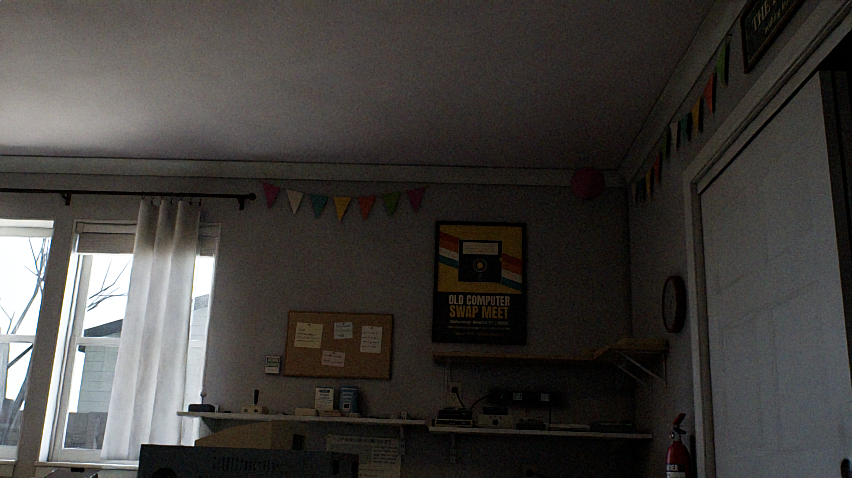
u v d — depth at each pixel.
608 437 3.534
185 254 4.045
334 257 4.090
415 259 4.076
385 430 3.854
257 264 4.091
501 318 3.975
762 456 2.335
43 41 3.030
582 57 3.002
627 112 3.448
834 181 1.960
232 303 4.040
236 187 4.205
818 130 2.033
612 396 3.868
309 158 4.116
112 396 3.835
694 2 2.621
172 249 4.013
